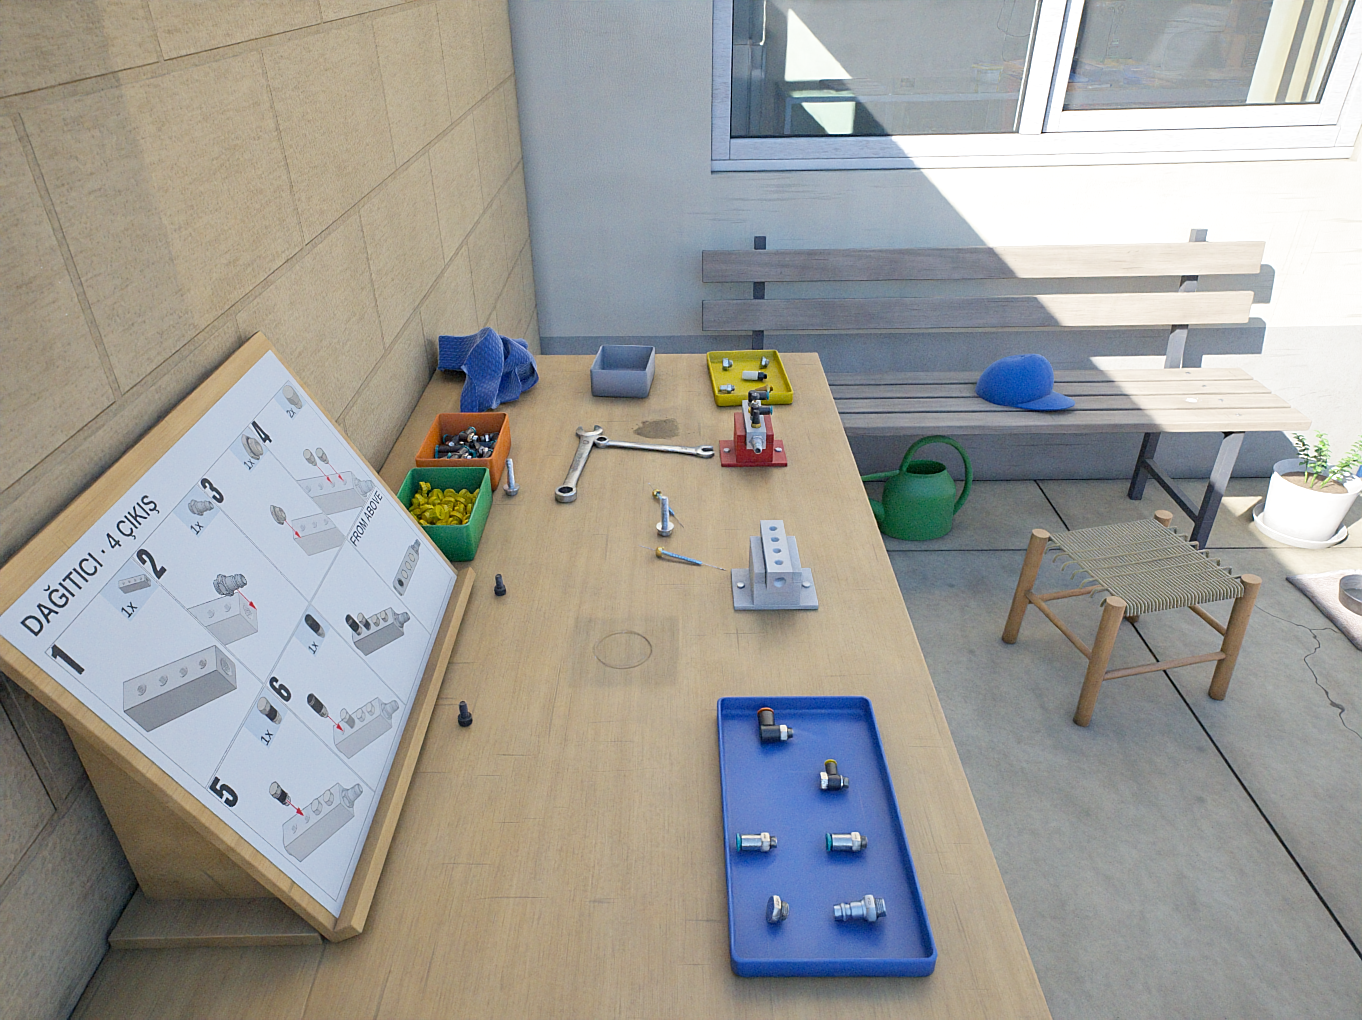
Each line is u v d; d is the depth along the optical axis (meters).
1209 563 2.067
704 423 1.387
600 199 2.557
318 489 0.866
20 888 0.588
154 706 0.607
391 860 0.731
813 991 0.638
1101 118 2.503
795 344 2.776
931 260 2.539
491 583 1.045
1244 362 2.812
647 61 2.382
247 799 0.643
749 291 2.692
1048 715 2.105
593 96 2.424
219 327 0.839
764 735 0.819
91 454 0.657
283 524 0.800
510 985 0.643
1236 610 2.029
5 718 0.574
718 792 0.785
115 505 0.648
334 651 0.790
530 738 0.841
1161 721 2.088
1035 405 2.408
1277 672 2.224
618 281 2.676
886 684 0.897
